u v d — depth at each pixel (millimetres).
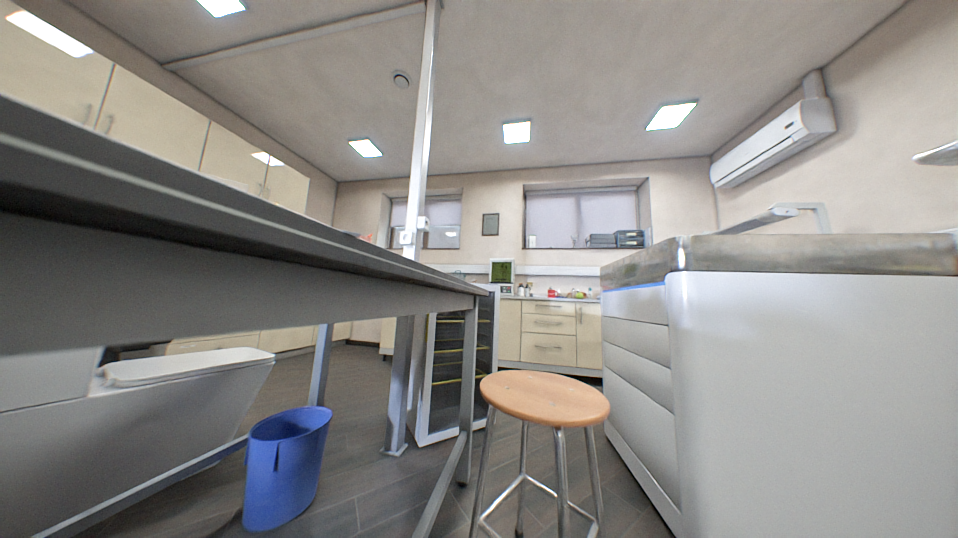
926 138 1292
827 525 581
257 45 1763
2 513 590
